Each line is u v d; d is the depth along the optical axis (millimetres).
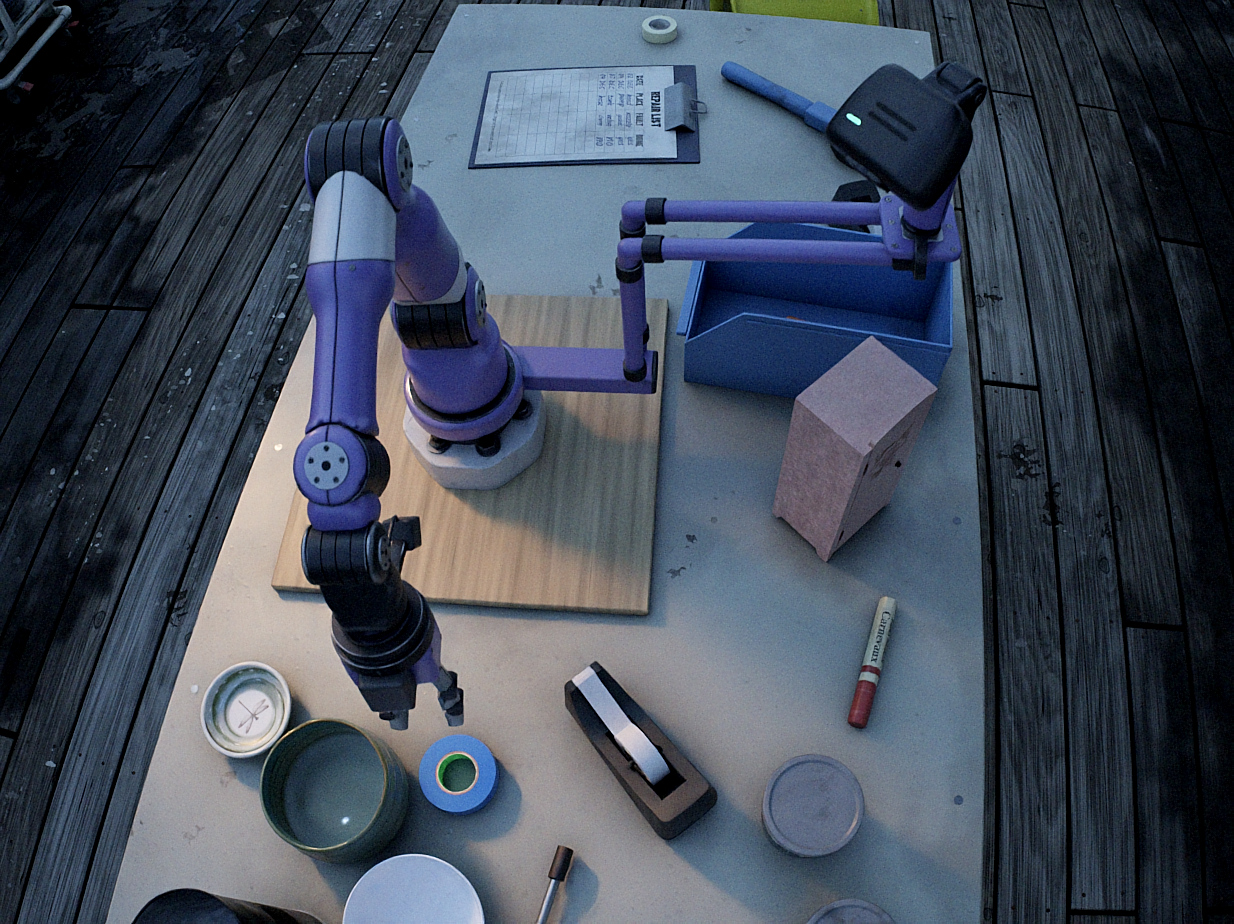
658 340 1020
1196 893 1424
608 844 758
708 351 949
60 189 2570
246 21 2989
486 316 804
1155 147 2452
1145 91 2599
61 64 2981
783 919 718
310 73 2770
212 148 2601
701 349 949
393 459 954
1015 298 2152
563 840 762
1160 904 1423
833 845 680
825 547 867
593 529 903
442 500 926
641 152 1197
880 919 649
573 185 1176
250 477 965
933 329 964
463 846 761
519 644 857
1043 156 2426
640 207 734
